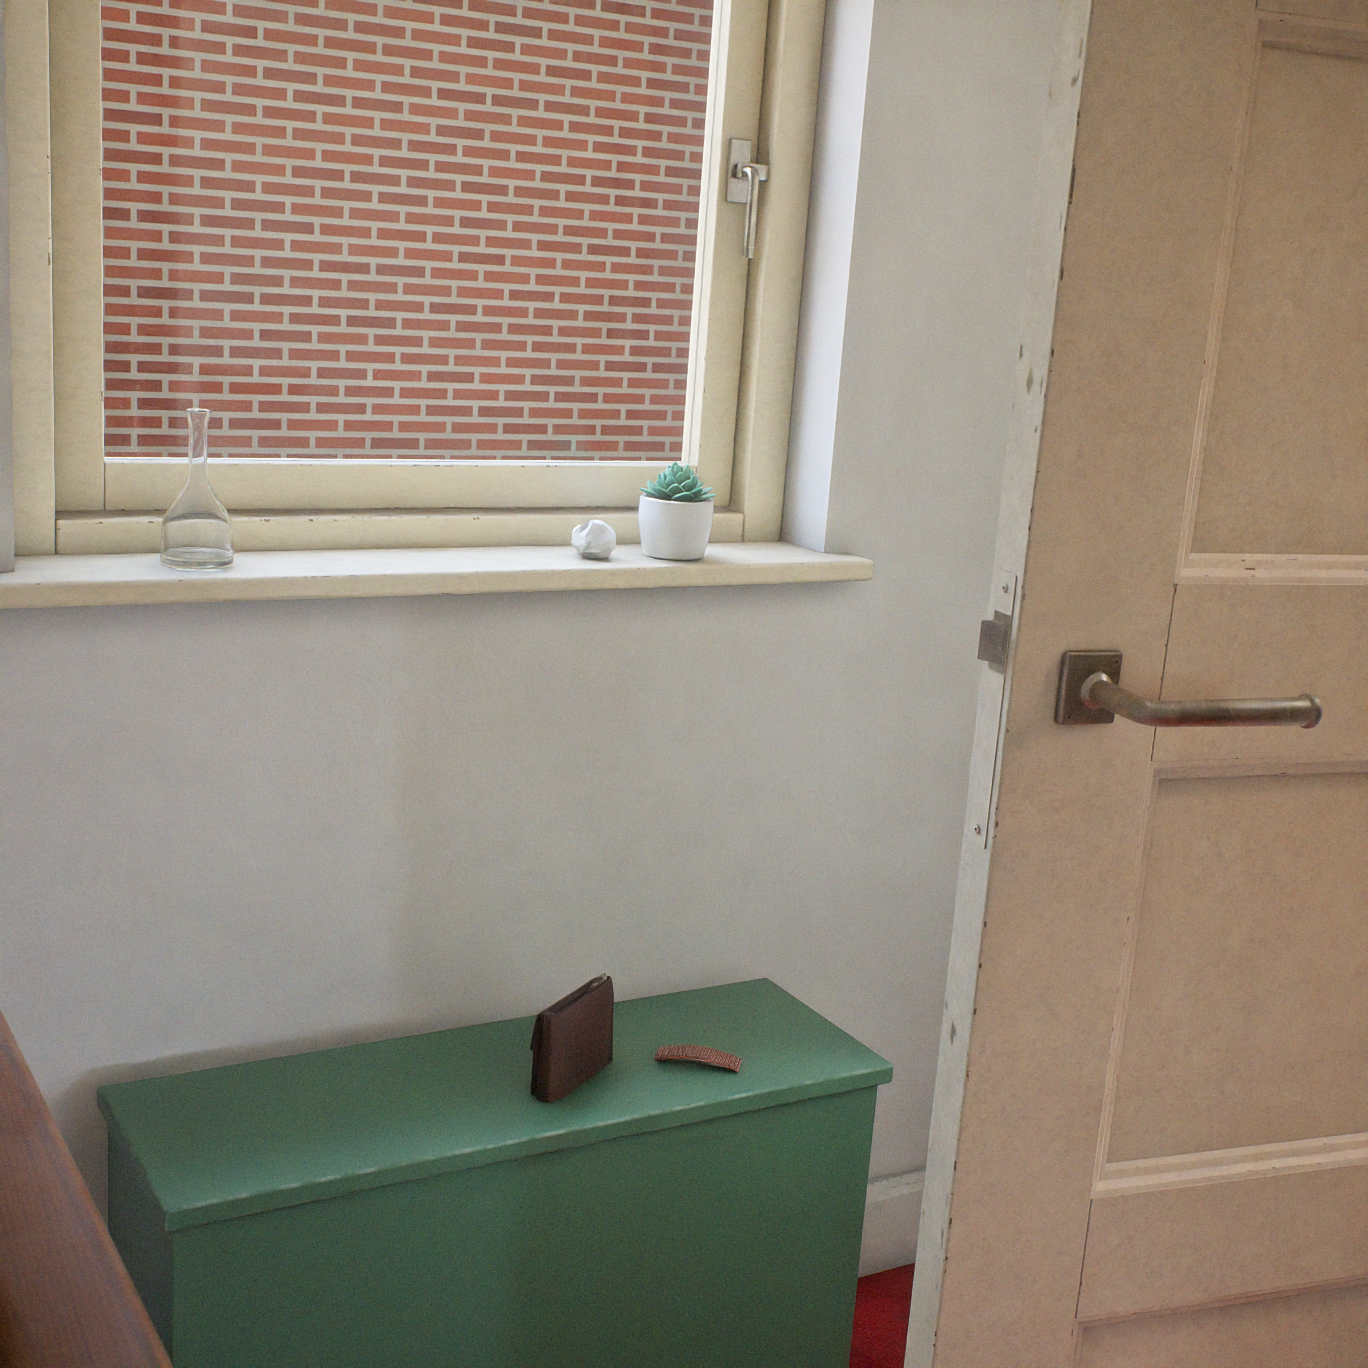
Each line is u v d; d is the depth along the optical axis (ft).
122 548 5.913
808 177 6.865
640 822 6.829
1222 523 3.879
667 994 6.866
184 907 6.002
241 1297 5.363
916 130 6.706
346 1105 5.816
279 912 6.177
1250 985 4.223
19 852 5.686
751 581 6.623
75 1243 2.054
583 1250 5.960
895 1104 7.844
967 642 7.423
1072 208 3.523
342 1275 5.519
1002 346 7.147
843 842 7.348
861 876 7.439
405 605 6.138
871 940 7.550
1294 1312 4.532
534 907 6.684
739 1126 6.169
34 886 5.735
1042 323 3.612
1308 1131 4.399
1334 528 3.983
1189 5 3.502
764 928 7.250
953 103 6.759
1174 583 3.822
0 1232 2.065
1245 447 3.851
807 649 7.026
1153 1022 4.151
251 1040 6.240
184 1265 5.244
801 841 7.238
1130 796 3.916
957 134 6.801
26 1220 2.093
